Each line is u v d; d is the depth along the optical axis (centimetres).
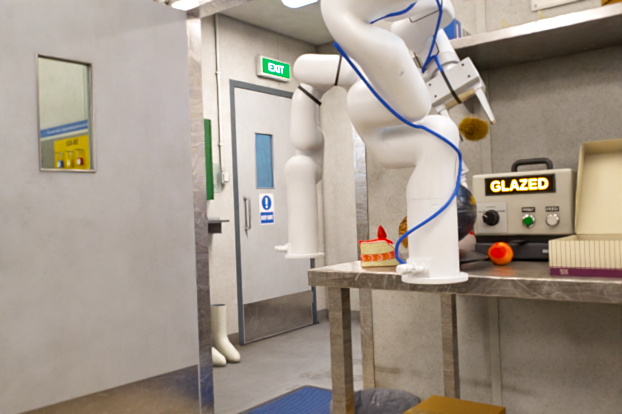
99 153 250.0
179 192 280.2
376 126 109.3
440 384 208.9
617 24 151.2
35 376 226.4
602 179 132.4
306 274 530.6
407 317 216.6
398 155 112.5
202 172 298.0
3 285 219.0
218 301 443.3
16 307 222.1
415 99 102.5
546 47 171.0
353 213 533.6
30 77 229.5
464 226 128.5
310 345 452.7
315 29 505.6
